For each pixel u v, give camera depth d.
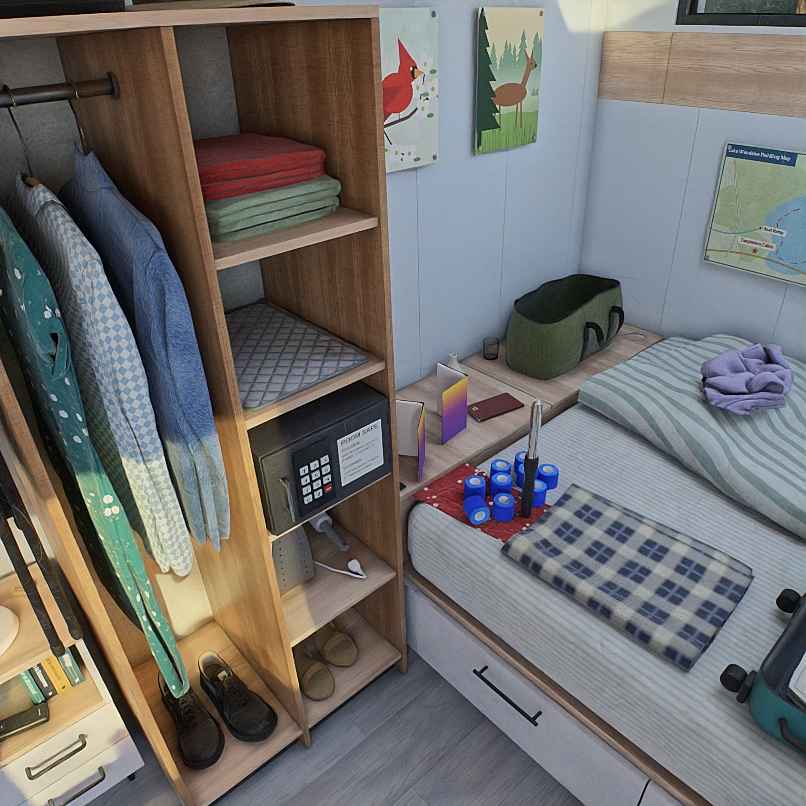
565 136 2.197
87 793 1.432
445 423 1.796
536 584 1.391
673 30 1.949
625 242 2.371
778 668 1.168
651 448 1.809
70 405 0.927
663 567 1.396
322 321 1.433
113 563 1.191
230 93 1.349
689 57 1.945
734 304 2.141
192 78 1.283
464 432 1.876
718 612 1.279
